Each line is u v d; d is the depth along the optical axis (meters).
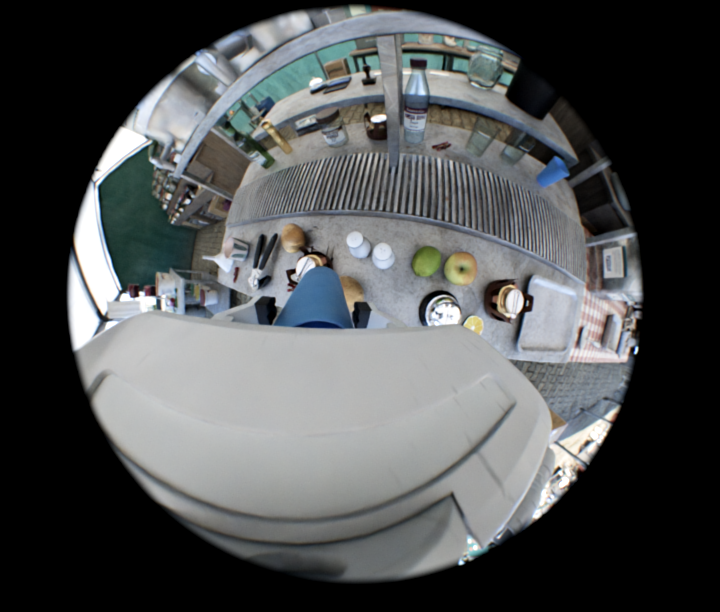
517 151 0.145
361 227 0.305
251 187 0.385
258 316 0.075
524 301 0.201
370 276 0.305
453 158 0.227
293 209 0.324
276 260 0.376
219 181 0.824
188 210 1.076
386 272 0.296
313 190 0.306
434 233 0.263
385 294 0.298
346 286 0.263
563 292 0.145
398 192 0.252
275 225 0.376
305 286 0.109
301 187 0.316
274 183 0.349
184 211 1.066
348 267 0.318
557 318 0.155
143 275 1.067
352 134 0.296
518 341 0.195
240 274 0.433
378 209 0.267
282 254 0.369
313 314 0.071
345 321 0.085
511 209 0.193
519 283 0.205
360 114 1.002
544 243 0.152
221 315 0.052
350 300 0.260
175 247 1.768
